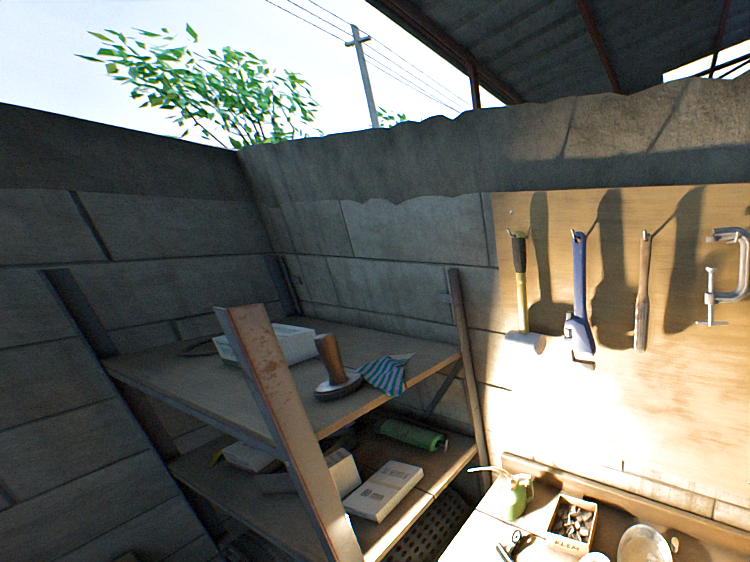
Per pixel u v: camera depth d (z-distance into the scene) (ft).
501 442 2.845
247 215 3.039
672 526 2.285
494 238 2.135
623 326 1.856
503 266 2.046
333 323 3.112
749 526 2.116
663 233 1.595
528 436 2.675
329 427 1.519
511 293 2.095
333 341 1.737
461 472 3.272
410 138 2.124
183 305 2.686
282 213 2.963
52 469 2.165
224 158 2.850
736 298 1.431
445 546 2.885
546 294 1.990
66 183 2.126
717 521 2.206
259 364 1.226
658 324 1.768
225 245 2.907
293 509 2.154
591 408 2.159
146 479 2.569
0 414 1.978
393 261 2.612
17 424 2.036
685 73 9.368
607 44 7.314
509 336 1.957
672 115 1.502
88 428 2.289
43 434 2.123
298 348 2.203
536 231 1.869
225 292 2.933
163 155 2.513
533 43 6.808
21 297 2.011
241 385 1.887
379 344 2.571
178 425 2.717
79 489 2.272
